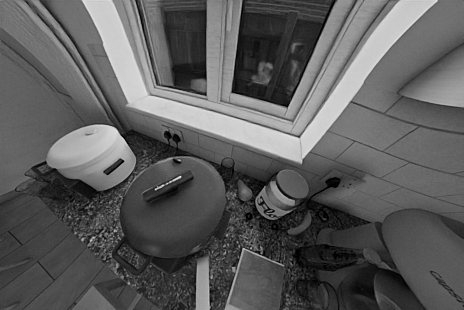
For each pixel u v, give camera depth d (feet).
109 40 1.414
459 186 0.905
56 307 2.284
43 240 2.996
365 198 1.441
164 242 0.724
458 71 0.500
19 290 2.416
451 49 0.546
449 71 0.520
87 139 1.345
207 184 1.044
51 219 3.379
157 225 0.775
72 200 1.479
